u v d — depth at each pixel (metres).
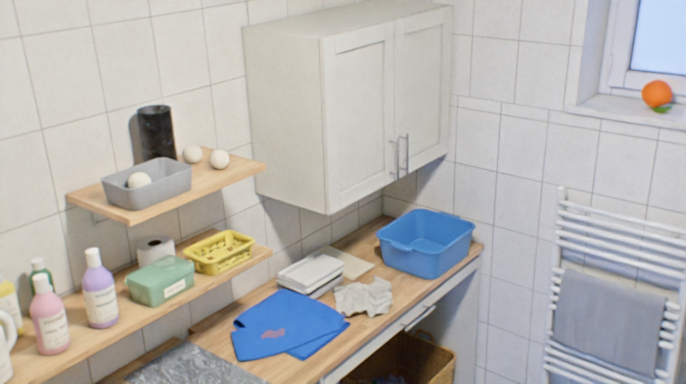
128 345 2.392
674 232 2.510
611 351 2.798
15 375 1.812
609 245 2.675
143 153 2.186
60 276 2.130
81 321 2.025
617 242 2.756
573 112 2.681
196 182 2.136
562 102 2.708
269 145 2.566
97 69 2.069
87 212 2.150
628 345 2.746
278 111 2.480
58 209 2.074
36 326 1.848
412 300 2.730
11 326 1.789
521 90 2.795
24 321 2.036
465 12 2.836
